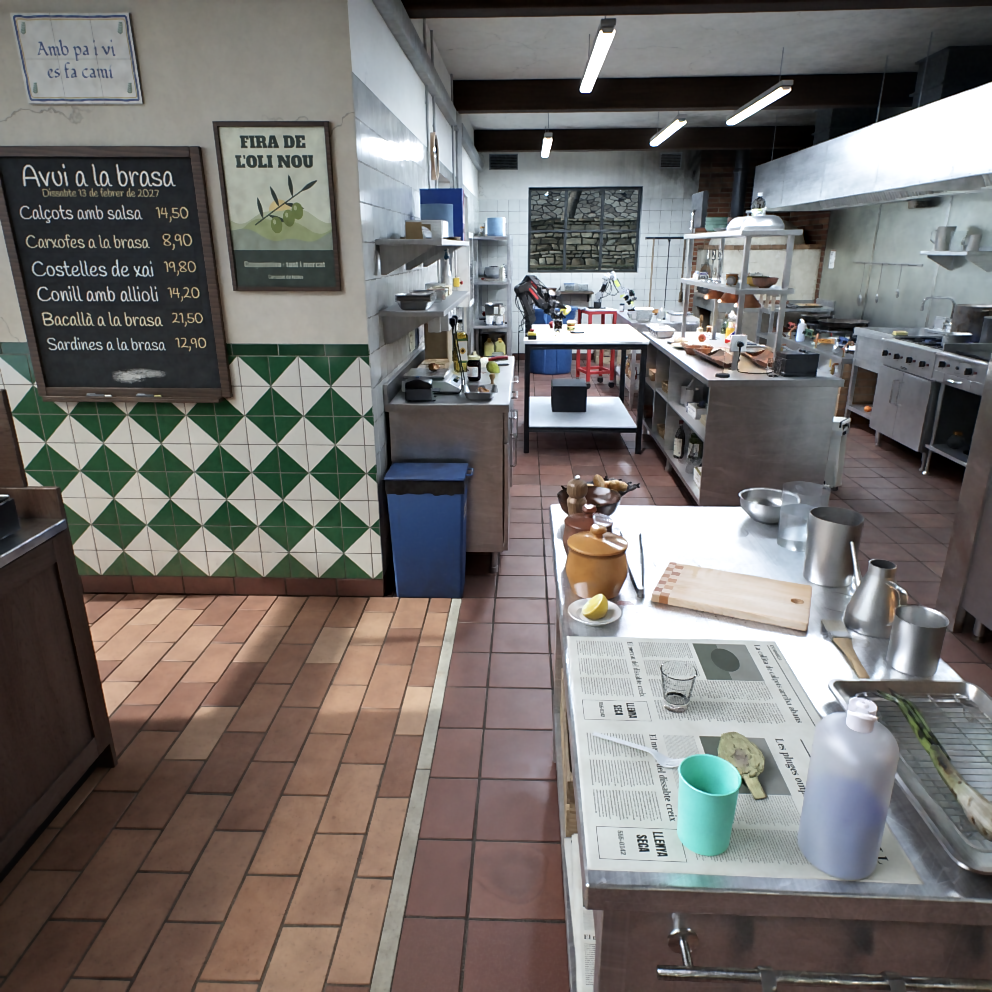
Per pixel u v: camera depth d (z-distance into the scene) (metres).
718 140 9.027
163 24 2.741
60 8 2.739
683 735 1.127
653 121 8.559
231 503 3.364
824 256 8.923
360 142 2.914
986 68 5.509
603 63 5.851
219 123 2.826
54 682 2.048
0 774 1.845
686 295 5.638
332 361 3.129
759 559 1.761
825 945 0.918
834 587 1.616
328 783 2.281
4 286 3.081
